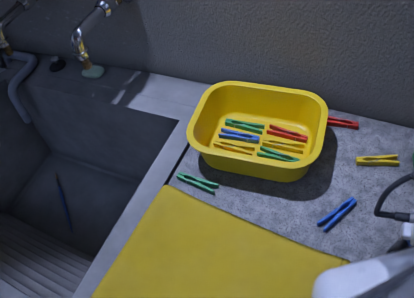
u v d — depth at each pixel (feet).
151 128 2.582
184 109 2.423
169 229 1.723
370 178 1.921
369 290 0.457
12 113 3.125
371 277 0.505
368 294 0.447
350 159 2.013
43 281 2.126
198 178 2.033
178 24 2.260
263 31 2.044
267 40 2.081
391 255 0.557
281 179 1.939
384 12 1.644
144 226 1.733
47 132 3.385
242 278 1.533
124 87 2.645
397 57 1.796
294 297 1.445
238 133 2.175
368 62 1.901
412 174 1.032
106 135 2.931
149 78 2.667
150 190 2.068
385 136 2.075
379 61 1.865
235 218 1.705
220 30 2.165
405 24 1.639
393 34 1.710
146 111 2.460
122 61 2.768
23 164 3.366
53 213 3.221
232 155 1.853
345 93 2.133
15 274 2.074
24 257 2.366
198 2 2.068
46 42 2.976
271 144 2.097
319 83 2.161
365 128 2.131
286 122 2.218
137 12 2.316
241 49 2.213
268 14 1.943
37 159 3.519
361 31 1.780
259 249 1.594
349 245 1.713
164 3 2.172
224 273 1.560
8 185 3.245
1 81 2.948
